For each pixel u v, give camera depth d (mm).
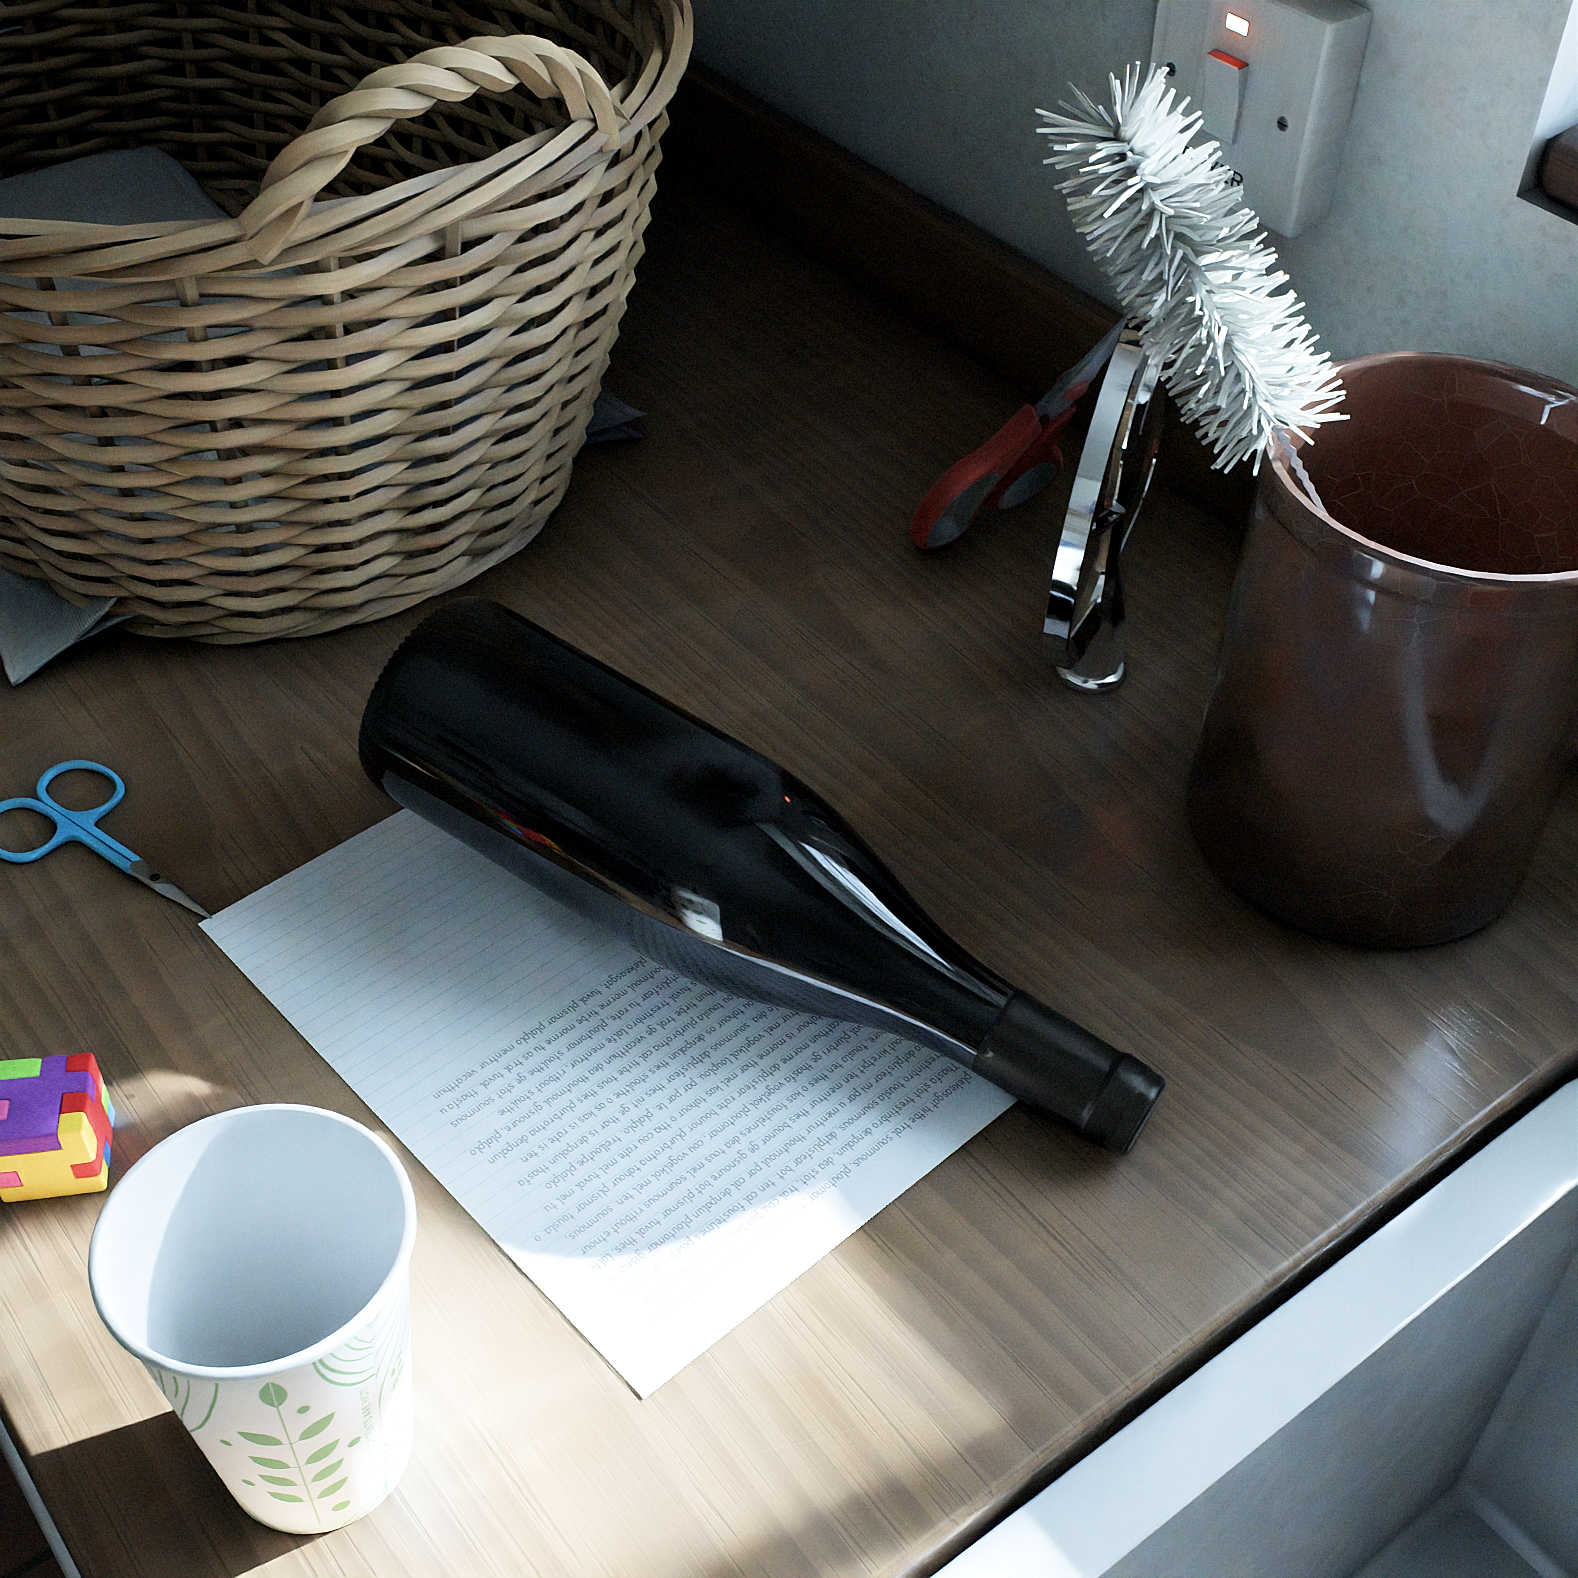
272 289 649
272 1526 538
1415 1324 614
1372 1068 665
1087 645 760
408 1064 657
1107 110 865
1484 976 696
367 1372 489
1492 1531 814
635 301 1025
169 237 620
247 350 666
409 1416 543
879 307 1025
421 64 617
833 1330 589
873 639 826
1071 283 932
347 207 634
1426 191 747
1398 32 728
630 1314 590
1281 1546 676
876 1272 604
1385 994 689
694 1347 583
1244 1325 609
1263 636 653
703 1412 569
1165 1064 665
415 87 619
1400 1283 616
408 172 1125
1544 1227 651
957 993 631
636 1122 642
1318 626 627
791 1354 583
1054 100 889
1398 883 677
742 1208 619
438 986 682
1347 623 617
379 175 1034
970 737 783
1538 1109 667
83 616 804
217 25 1051
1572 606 593
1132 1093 616
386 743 669
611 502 894
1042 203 925
